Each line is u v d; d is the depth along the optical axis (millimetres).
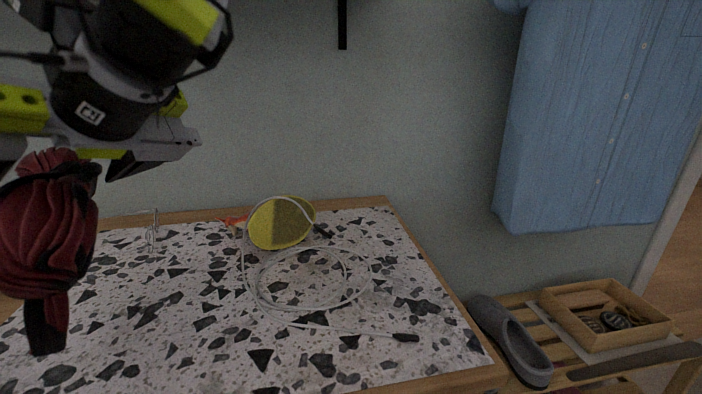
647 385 1233
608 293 923
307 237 545
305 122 629
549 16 473
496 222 832
